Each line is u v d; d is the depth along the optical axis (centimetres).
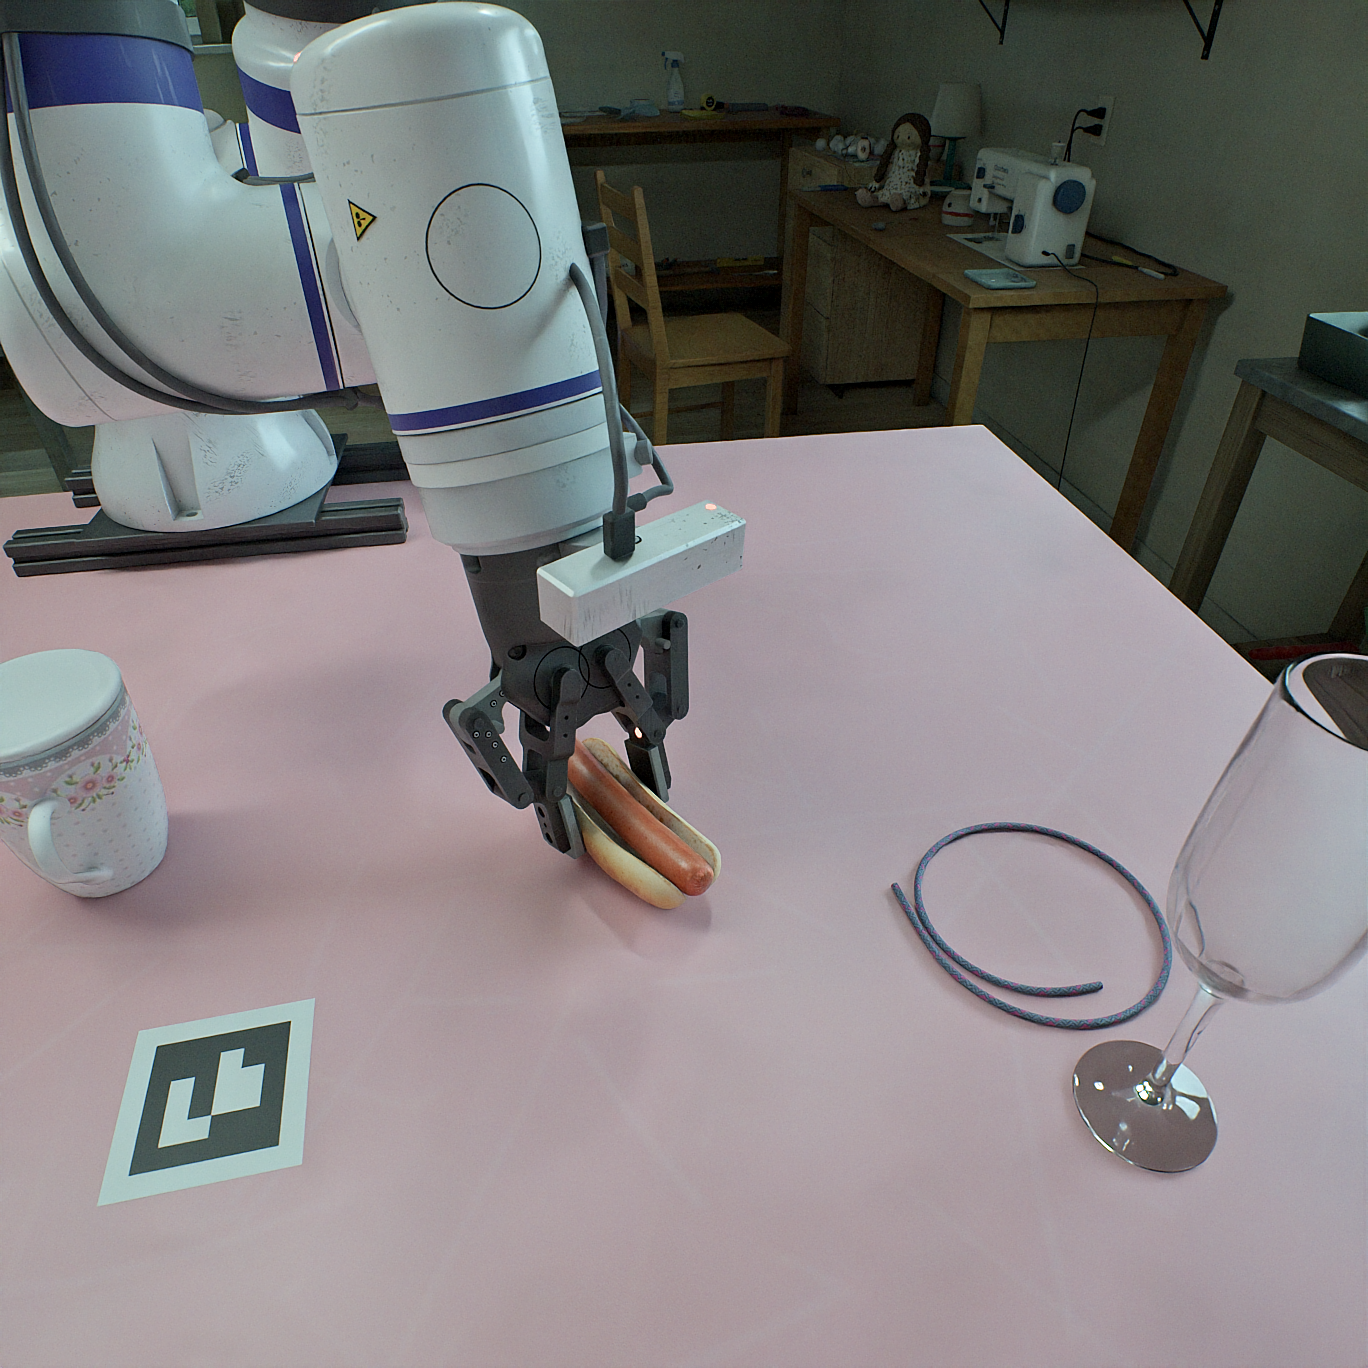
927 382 333.1
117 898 46.4
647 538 35.9
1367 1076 37.7
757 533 77.7
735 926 44.8
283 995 41.8
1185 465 215.8
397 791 52.7
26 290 37.8
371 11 54.9
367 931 44.7
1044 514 80.2
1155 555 229.3
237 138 63.8
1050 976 42.1
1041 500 82.4
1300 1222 33.1
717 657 63.1
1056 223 194.7
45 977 42.6
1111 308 191.0
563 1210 34.1
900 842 49.1
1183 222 206.0
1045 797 51.7
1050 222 194.3
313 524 73.1
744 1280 32.1
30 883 47.3
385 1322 31.1
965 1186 34.6
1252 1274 31.8
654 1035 40.0
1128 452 236.6
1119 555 74.1
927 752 54.9
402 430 36.9
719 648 64.0
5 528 80.9
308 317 42.1
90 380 40.4
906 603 68.5
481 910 45.7
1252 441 136.0
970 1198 34.2
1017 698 59.1
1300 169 172.4
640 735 48.3
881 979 42.2
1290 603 188.8
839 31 391.7
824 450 92.0
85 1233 33.3
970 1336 30.5
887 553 74.7
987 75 281.1
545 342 34.8
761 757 54.8
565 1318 31.2
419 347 34.2
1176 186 206.6
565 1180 35.0
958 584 70.7
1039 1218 33.6
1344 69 159.6
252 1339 30.6
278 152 61.7
